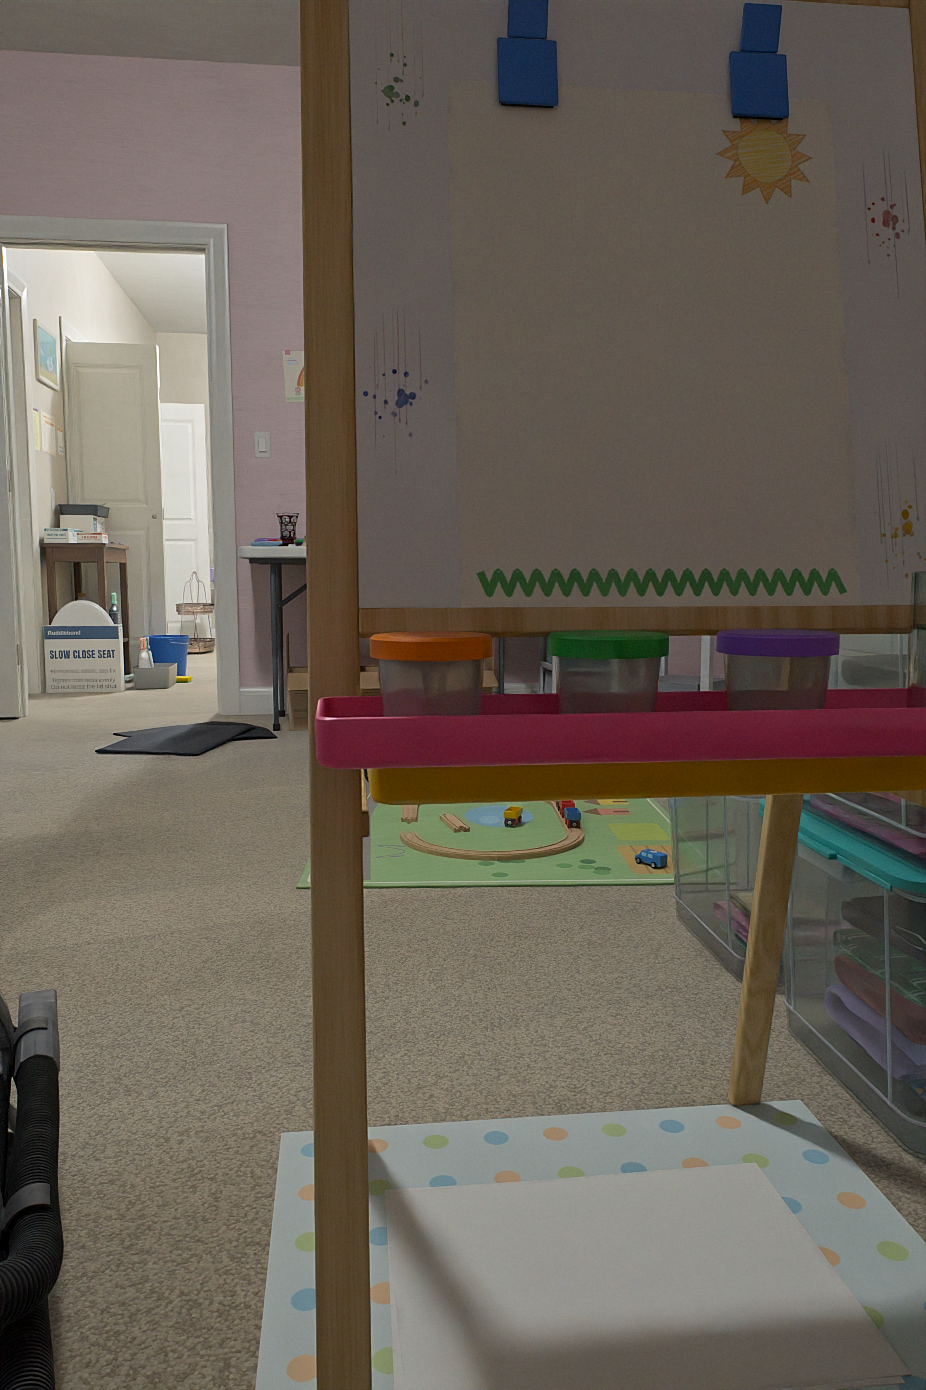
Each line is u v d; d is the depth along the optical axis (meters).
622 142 0.784
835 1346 0.853
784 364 0.783
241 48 4.271
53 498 5.850
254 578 4.648
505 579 0.742
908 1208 1.045
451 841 2.450
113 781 3.193
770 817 1.120
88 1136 1.180
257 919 1.919
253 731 4.170
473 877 2.160
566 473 0.755
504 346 0.759
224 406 4.534
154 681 5.733
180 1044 1.410
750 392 0.778
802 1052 1.385
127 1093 1.278
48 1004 1.110
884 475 0.785
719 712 0.605
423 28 0.776
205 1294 0.921
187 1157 1.137
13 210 4.356
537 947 1.774
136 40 4.205
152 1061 1.361
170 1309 0.903
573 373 0.763
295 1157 1.135
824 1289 0.921
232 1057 1.372
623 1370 0.828
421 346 0.752
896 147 0.812
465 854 2.294
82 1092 1.280
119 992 1.585
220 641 4.652
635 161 0.784
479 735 0.589
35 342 5.547
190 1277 0.944
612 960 1.714
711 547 0.763
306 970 1.672
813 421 0.781
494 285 0.762
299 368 4.564
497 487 0.748
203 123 4.404
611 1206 1.042
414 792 0.739
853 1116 1.222
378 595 0.732
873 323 0.796
